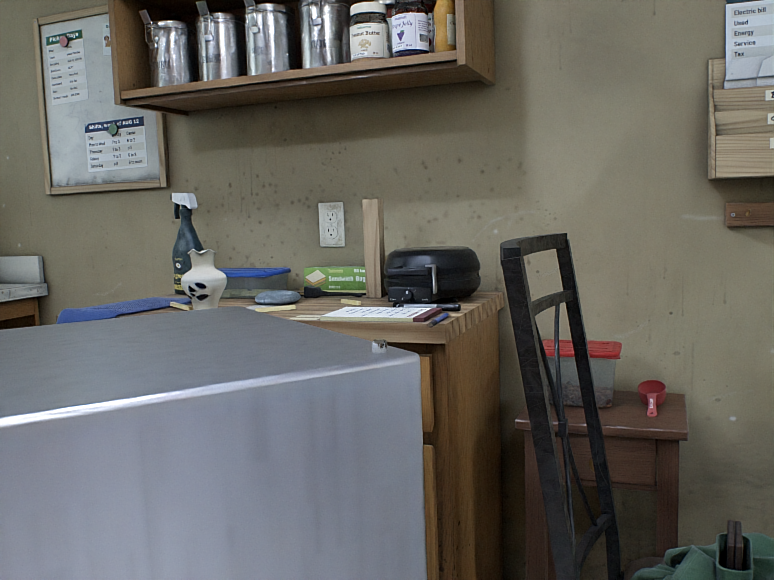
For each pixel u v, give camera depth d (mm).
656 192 1572
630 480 1373
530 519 1453
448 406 1312
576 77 1605
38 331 1069
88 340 969
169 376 726
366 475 771
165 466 659
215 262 2003
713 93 1469
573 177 1632
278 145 1892
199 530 680
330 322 1337
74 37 2079
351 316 1329
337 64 1519
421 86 1724
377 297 1673
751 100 1444
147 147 2029
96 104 2077
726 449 1579
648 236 1588
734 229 1524
